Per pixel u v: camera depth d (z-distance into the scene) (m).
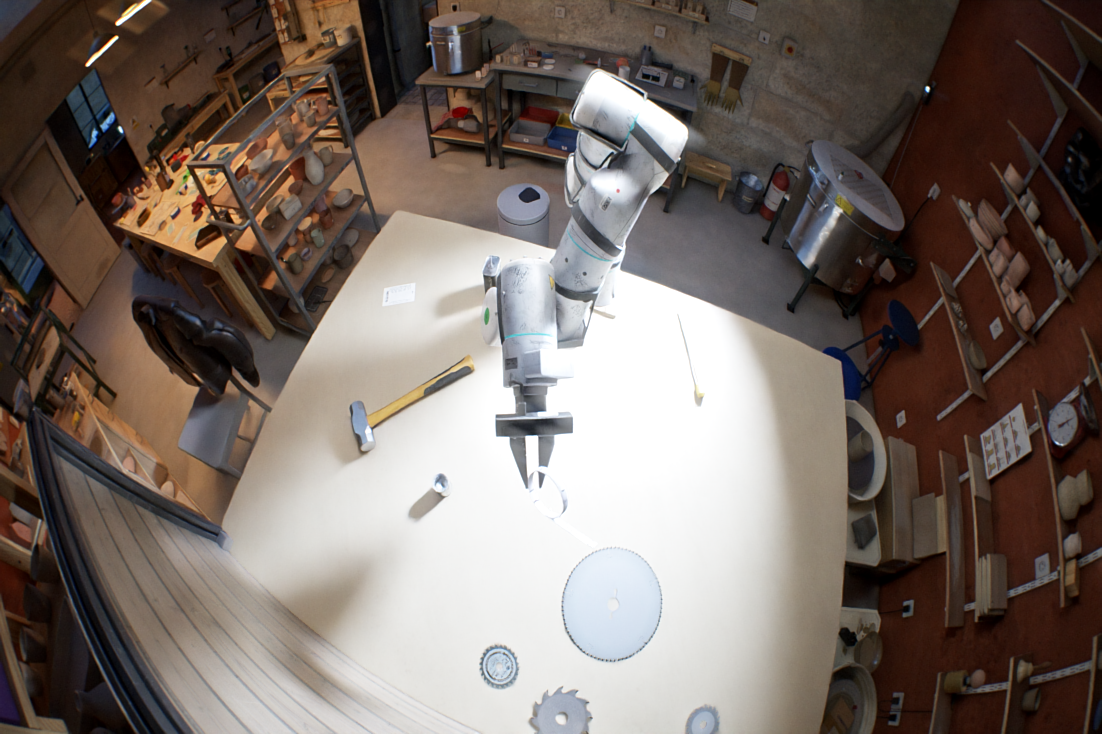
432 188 2.965
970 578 0.883
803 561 0.878
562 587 0.871
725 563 0.891
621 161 0.592
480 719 0.710
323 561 0.858
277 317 2.125
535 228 2.080
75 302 2.502
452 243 1.381
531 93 3.037
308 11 2.645
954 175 1.341
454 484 0.982
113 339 2.230
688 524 0.944
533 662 0.783
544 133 2.989
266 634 0.554
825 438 1.053
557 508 0.963
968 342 1.182
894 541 1.332
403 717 0.589
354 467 0.987
